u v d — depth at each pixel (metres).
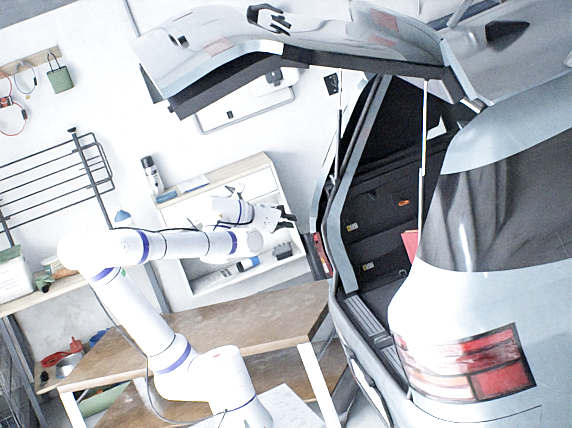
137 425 6.351
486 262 3.866
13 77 7.172
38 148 7.268
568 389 3.903
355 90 5.154
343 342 5.106
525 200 3.872
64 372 7.097
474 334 3.864
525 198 3.873
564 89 3.959
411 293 3.989
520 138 3.904
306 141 7.497
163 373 4.918
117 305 4.787
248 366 6.551
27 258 7.379
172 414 6.329
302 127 7.477
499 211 3.873
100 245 4.598
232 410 4.836
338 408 6.120
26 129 7.238
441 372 3.959
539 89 3.992
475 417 3.931
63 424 7.146
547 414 3.911
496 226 3.870
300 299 6.286
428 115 5.363
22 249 7.364
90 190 7.358
